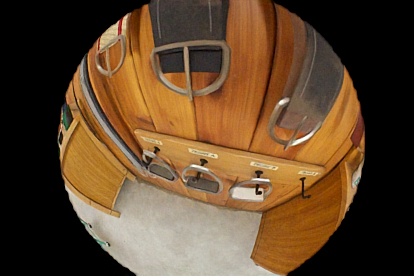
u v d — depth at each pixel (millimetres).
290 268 135
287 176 312
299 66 78
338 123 150
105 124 277
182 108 256
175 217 857
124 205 863
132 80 218
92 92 177
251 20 93
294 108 109
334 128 164
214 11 61
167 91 229
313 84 81
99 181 601
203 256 640
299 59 72
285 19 66
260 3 56
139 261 487
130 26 102
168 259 588
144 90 237
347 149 175
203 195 776
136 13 71
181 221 839
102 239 476
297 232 311
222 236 760
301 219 337
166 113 279
